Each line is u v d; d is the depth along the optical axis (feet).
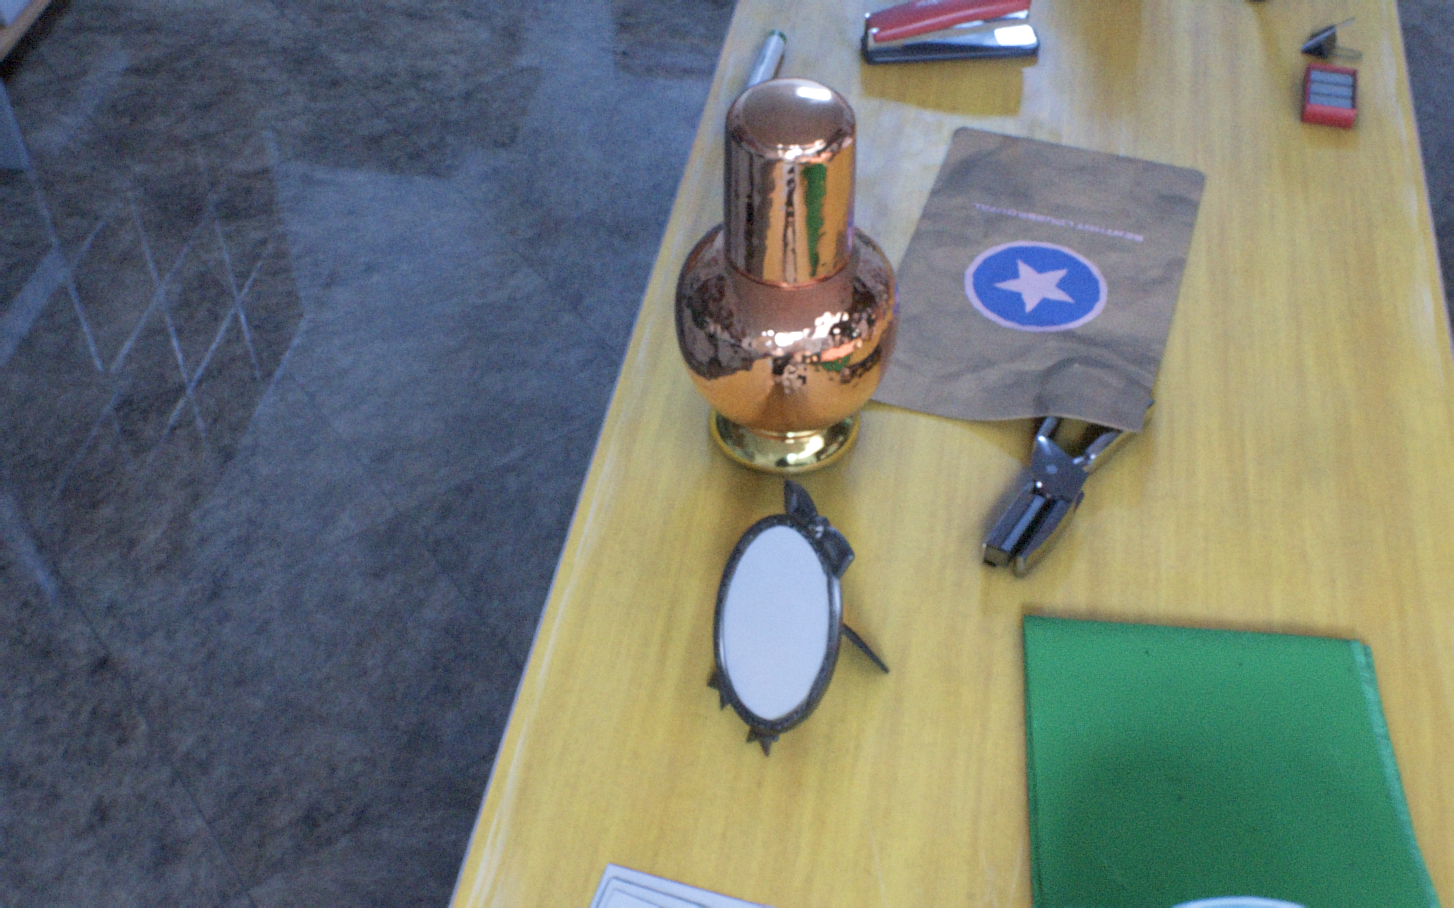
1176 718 3.325
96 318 8.586
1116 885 3.077
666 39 10.311
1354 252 4.328
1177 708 3.341
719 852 3.151
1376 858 3.118
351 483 7.833
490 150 9.550
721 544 3.658
